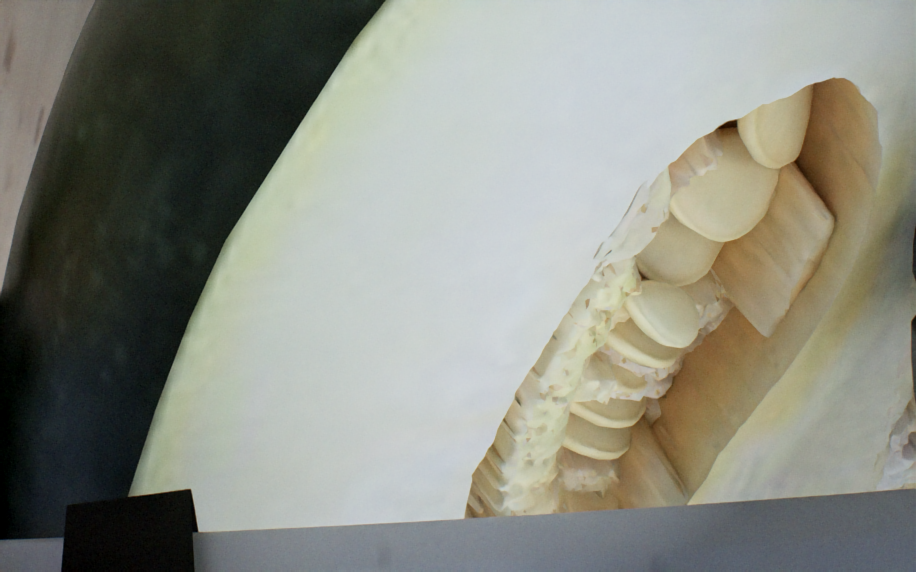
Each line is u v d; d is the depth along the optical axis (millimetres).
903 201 168
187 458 146
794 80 152
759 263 176
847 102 166
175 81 139
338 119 134
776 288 175
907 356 182
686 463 180
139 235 140
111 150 143
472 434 159
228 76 135
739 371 178
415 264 145
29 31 226
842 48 153
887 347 179
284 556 122
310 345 145
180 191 138
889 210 167
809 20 149
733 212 171
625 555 118
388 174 139
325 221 138
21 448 156
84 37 153
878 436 188
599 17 139
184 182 137
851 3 150
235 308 139
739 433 176
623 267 160
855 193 168
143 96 141
